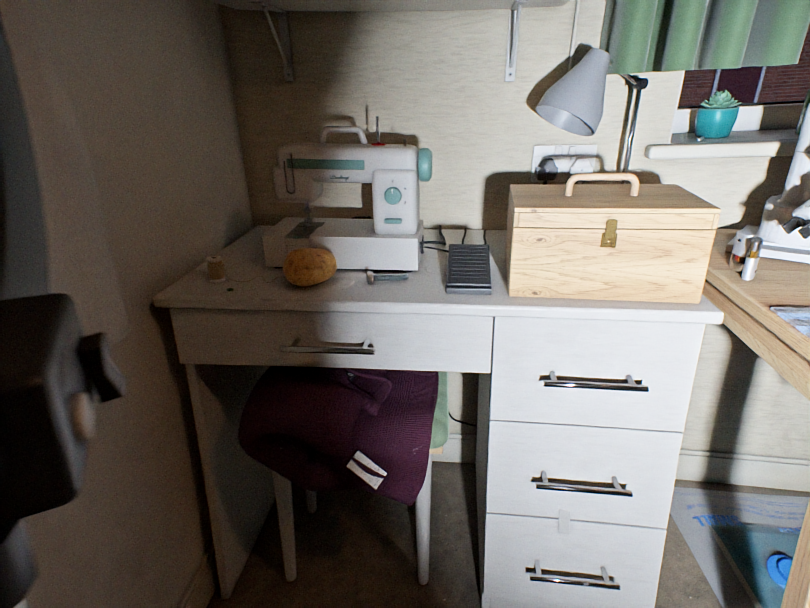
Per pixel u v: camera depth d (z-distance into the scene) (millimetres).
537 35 1221
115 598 945
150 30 992
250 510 1351
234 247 1230
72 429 143
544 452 1024
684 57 1060
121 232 908
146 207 974
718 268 1047
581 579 1079
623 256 900
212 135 1215
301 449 998
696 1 1027
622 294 924
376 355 977
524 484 1055
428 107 1293
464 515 1465
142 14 971
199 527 1216
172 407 1077
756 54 1098
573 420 992
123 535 952
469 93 1275
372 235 1059
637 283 914
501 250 1202
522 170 1329
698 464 1583
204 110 1179
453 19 1223
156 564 1058
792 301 898
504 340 944
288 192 1052
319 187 1090
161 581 1080
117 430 916
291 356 992
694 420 1549
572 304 915
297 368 1103
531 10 1205
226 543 1224
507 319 928
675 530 1435
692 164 1296
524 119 1286
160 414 1037
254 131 1350
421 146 1328
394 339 962
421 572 1259
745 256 1008
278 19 1250
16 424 130
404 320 946
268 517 1469
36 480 136
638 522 1063
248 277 1046
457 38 1236
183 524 1146
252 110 1332
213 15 1226
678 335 913
